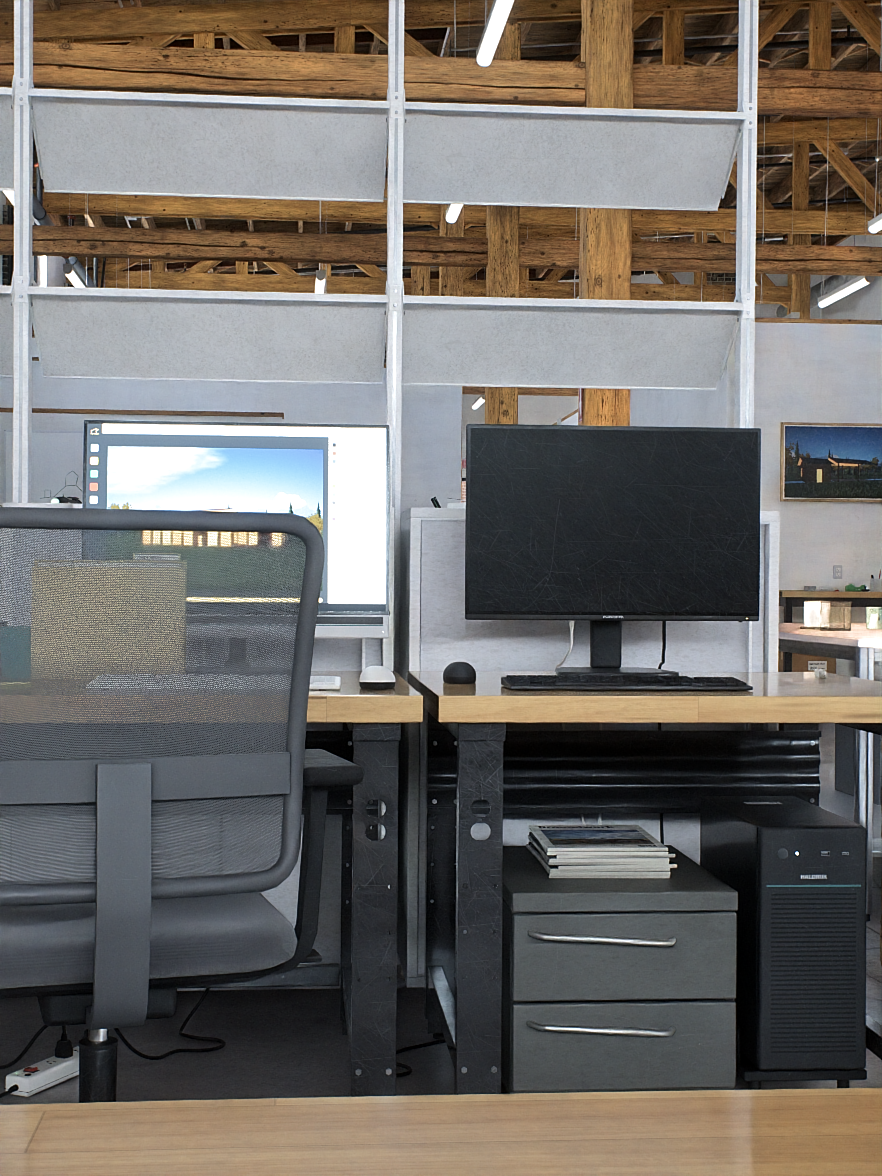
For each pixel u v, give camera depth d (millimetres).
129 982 1986
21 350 3728
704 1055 2804
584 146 3912
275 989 3781
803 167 17286
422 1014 3571
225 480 3204
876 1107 583
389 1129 555
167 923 2157
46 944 2031
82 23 12386
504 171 3964
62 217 20062
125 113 3777
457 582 3496
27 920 2180
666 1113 574
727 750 3420
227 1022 3497
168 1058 3233
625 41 8357
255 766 2058
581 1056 2786
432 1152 533
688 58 15037
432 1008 3375
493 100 8395
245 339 3879
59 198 16584
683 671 3559
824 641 4849
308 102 3759
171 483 3195
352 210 16837
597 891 2795
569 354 3969
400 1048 3311
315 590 2052
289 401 15614
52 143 3839
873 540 12922
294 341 3891
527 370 4009
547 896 2780
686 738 3414
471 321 3862
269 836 2082
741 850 2938
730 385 12821
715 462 3293
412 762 3482
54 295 3737
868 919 4607
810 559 12879
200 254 12495
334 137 3858
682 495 3287
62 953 2023
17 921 2174
